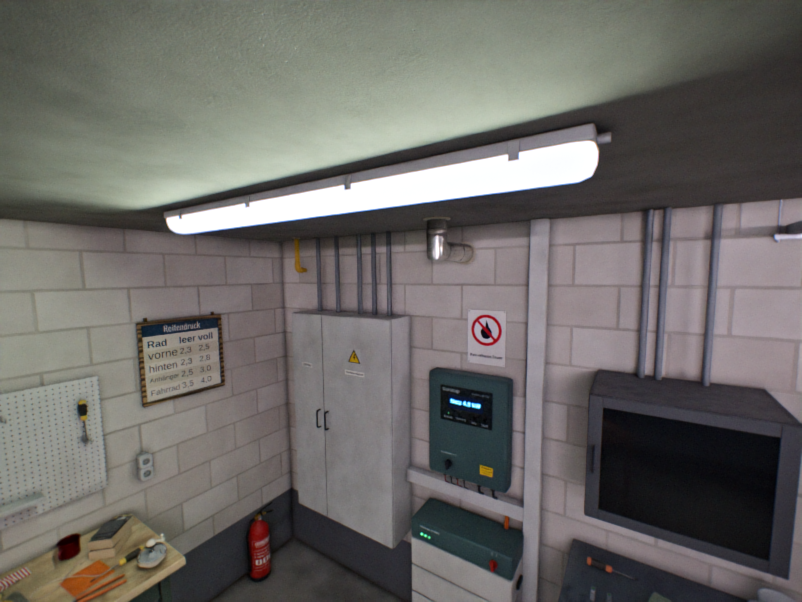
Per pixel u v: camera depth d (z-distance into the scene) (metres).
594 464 1.407
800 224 1.234
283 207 1.098
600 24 0.387
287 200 1.080
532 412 1.874
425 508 2.181
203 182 1.030
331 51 0.430
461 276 2.088
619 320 1.678
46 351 1.775
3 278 1.644
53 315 1.790
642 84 0.512
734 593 1.535
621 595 1.538
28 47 0.417
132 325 2.073
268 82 0.498
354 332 2.270
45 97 0.534
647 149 0.786
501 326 1.982
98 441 1.945
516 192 1.196
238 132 0.671
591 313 1.739
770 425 1.123
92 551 1.752
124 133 0.671
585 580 1.614
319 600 2.533
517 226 1.892
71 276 1.840
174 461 2.298
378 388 2.204
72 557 1.767
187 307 2.322
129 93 0.524
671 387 1.463
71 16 0.368
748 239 1.417
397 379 2.208
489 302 2.010
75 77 0.481
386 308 2.398
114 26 0.383
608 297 1.694
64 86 0.503
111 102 0.551
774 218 1.373
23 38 0.401
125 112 0.585
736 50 0.435
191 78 0.486
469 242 2.040
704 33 0.403
